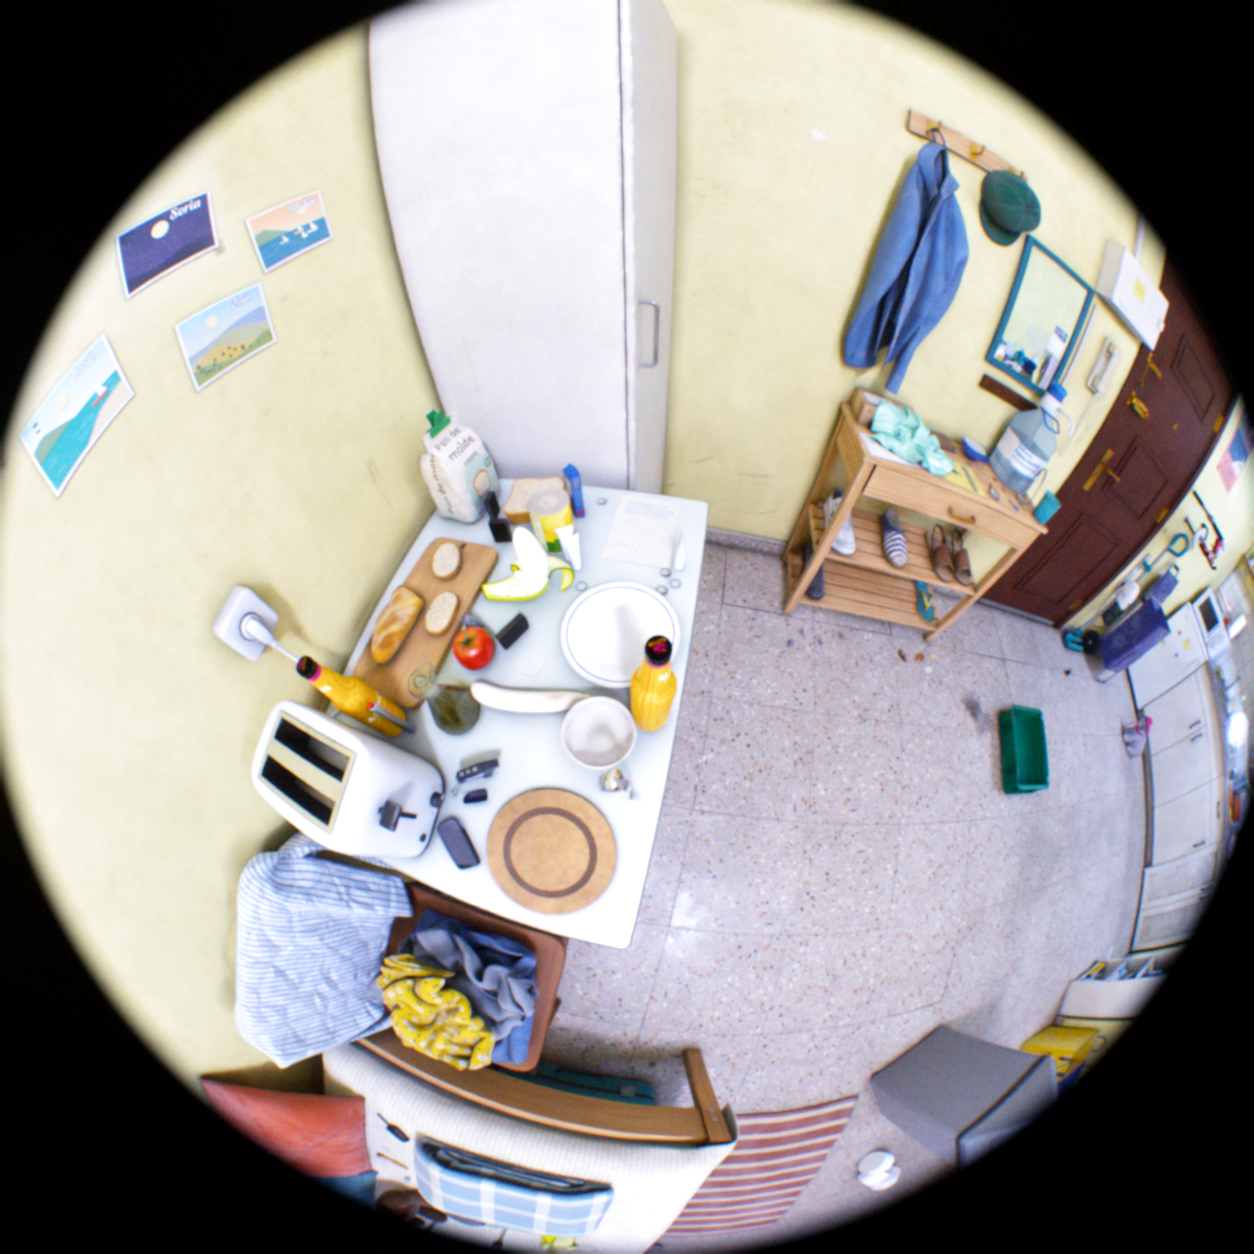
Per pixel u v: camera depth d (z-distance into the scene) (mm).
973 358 669
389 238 373
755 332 890
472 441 667
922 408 893
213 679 314
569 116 205
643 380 687
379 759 352
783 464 1268
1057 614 1327
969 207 290
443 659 592
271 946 243
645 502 783
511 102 171
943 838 960
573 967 838
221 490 292
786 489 1358
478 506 742
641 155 287
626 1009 753
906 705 1262
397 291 466
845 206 476
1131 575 814
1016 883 760
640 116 219
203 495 264
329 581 543
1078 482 742
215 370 213
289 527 433
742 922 908
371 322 447
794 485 1332
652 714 457
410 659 581
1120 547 781
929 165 223
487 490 751
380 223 333
